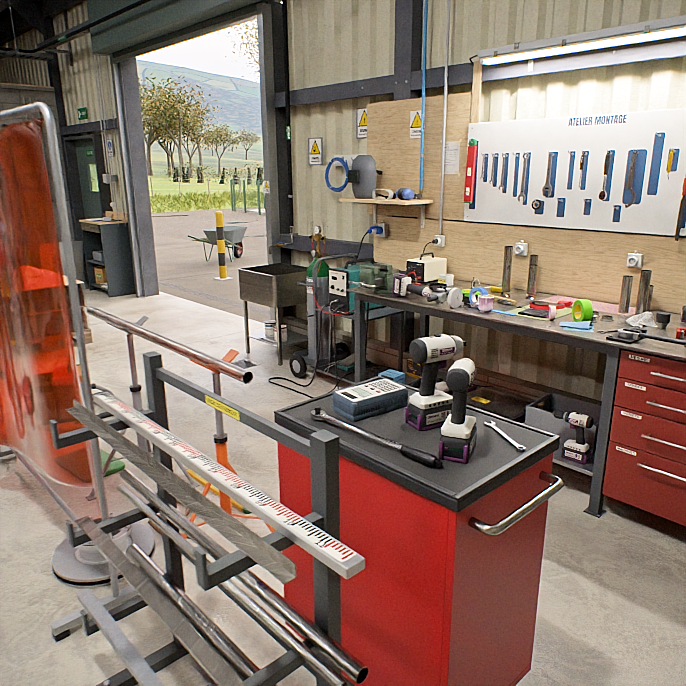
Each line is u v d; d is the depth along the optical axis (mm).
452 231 4127
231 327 6469
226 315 7001
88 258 8398
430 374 1657
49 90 8934
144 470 1470
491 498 1438
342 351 5063
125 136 7523
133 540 2689
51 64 8872
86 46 8119
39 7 8682
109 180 8147
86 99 8469
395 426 1702
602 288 3435
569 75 3481
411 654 1561
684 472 2583
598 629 2212
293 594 1949
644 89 3216
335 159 4886
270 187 5414
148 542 2674
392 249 4572
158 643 2163
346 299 4314
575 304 2993
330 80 4869
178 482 1387
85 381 2054
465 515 1370
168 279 9349
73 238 9604
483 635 1563
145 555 2098
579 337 2759
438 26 4065
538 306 3263
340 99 4687
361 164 4289
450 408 1695
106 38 6739
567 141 3393
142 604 1953
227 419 4093
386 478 1493
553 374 3918
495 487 1428
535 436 1632
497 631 1617
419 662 1543
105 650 2133
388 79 4287
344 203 5096
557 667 2046
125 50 6903
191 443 3739
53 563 2536
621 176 3216
